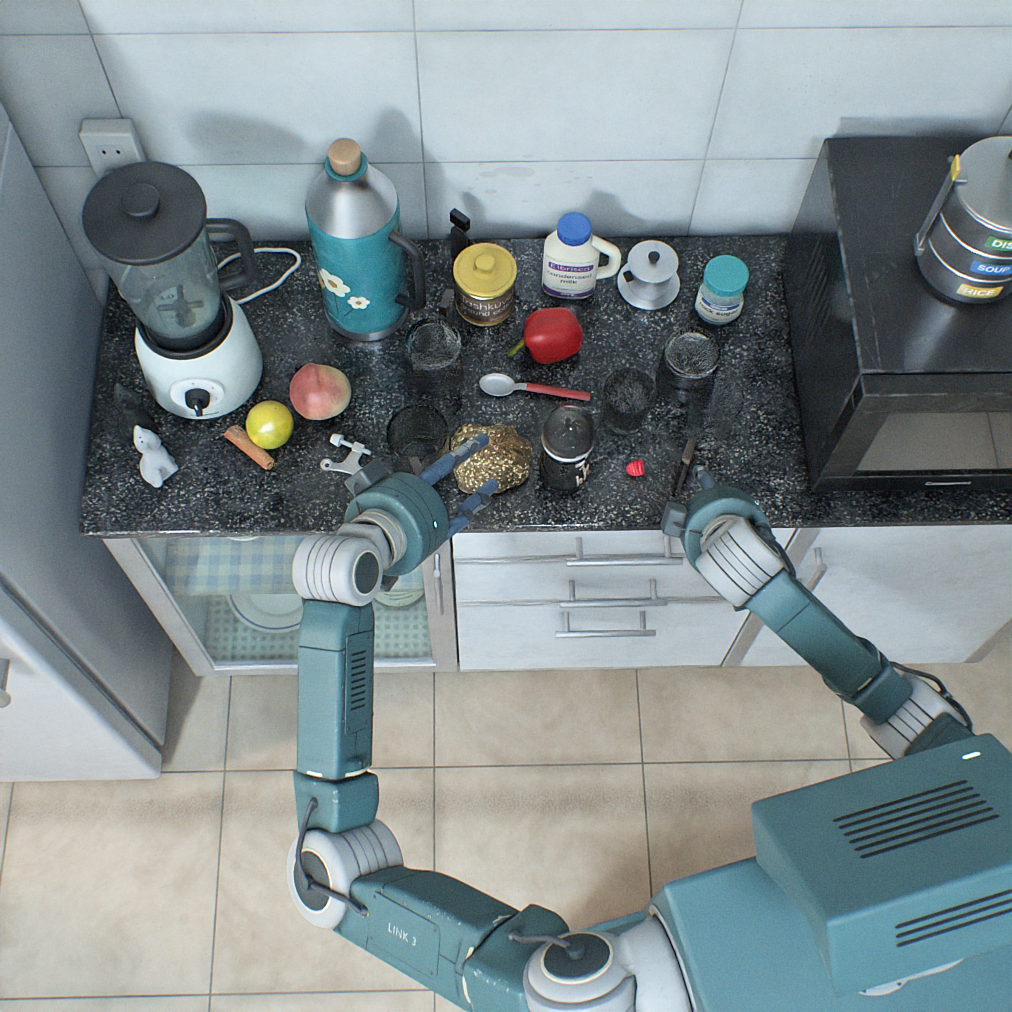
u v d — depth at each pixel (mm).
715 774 2495
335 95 1716
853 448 1677
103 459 1825
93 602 2025
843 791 924
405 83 1698
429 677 2568
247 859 2421
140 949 2354
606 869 2420
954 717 1433
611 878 2414
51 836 2435
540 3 1578
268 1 1567
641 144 1818
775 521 1796
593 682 2568
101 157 1773
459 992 1171
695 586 2086
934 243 1561
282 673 2468
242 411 1858
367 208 1663
